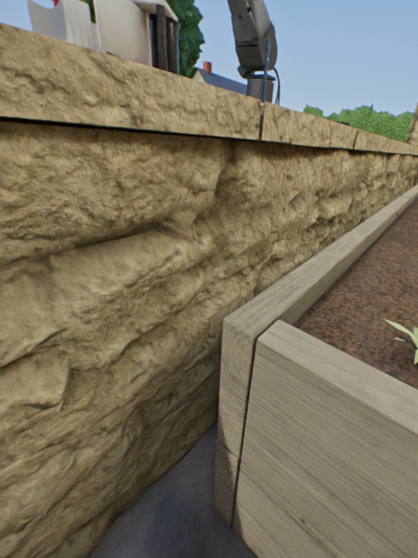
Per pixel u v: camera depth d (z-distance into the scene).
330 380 0.193
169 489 0.443
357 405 0.183
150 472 0.421
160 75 0.206
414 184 2.345
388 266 0.484
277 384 0.227
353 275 0.440
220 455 0.340
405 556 0.200
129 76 0.189
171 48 0.286
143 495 0.433
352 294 0.381
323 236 0.724
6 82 0.141
